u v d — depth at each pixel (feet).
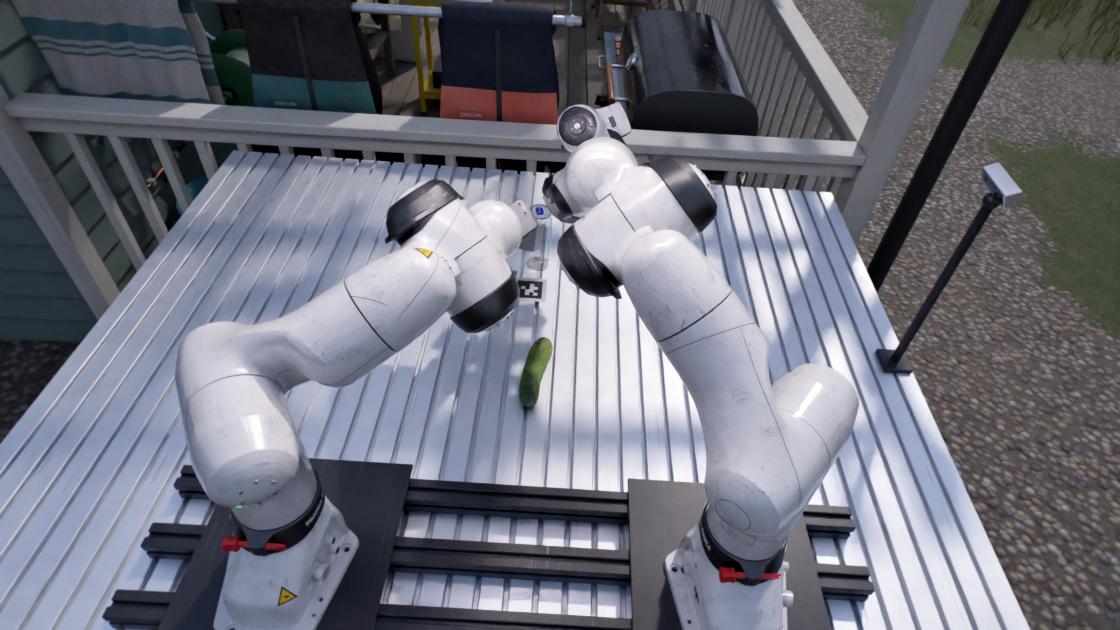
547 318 4.798
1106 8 18.784
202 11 9.432
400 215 2.723
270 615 2.923
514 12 5.946
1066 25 18.400
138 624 3.098
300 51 6.147
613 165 2.831
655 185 2.656
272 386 2.548
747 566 2.901
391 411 4.120
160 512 3.556
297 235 5.319
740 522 2.345
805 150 6.374
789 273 5.335
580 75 14.443
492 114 6.553
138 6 5.927
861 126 6.798
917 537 3.709
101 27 6.066
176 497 3.624
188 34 6.106
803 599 3.262
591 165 2.833
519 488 3.634
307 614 3.048
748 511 2.304
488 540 3.545
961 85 5.682
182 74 6.361
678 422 4.187
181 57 6.262
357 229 5.421
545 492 3.626
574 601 3.338
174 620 3.027
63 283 7.483
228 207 5.533
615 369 4.482
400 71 14.059
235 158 6.072
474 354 4.504
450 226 2.756
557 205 3.453
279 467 2.336
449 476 3.812
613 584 3.399
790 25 8.759
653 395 4.335
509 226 3.104
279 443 2.352
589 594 3.368
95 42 6.166
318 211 5.567
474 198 5.838
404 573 3.391
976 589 3.512
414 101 13.133
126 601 3.103
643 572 3.312
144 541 3.303
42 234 6.991
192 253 5.127
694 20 7.822
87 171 6.663
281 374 2.627
